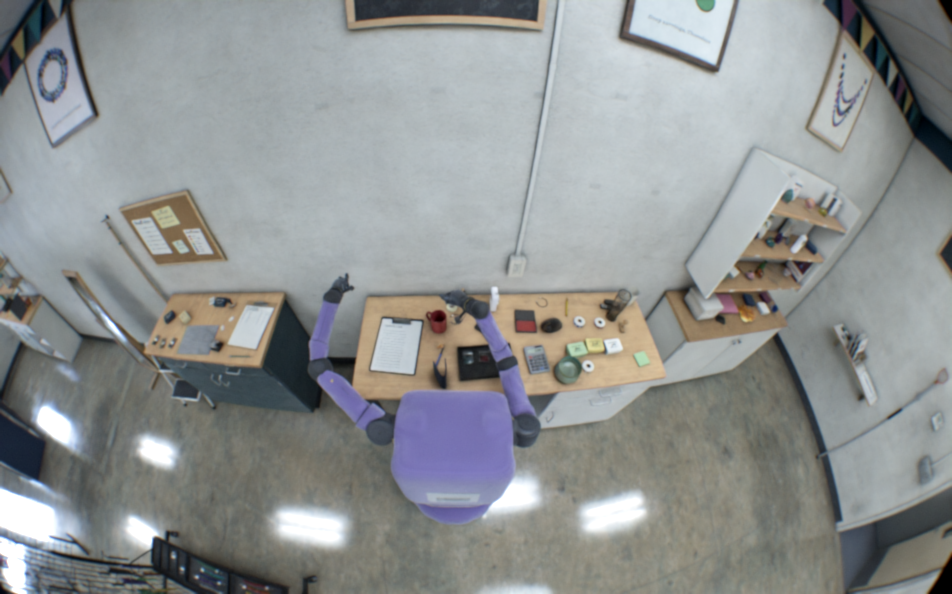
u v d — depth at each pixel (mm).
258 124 904
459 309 1658
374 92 891
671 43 720
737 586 1050
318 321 1092
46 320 1428
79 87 451
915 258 717
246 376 1485
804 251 1290
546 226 1390
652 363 1463
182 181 1004
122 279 1409
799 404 1990
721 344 1724
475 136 1047
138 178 921
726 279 1471
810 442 1694
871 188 998
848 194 1095
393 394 1333
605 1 655
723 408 2080
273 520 1484
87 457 1246
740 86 795
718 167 1111
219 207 1150
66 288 1376
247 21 608
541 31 755
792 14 465
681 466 1801
